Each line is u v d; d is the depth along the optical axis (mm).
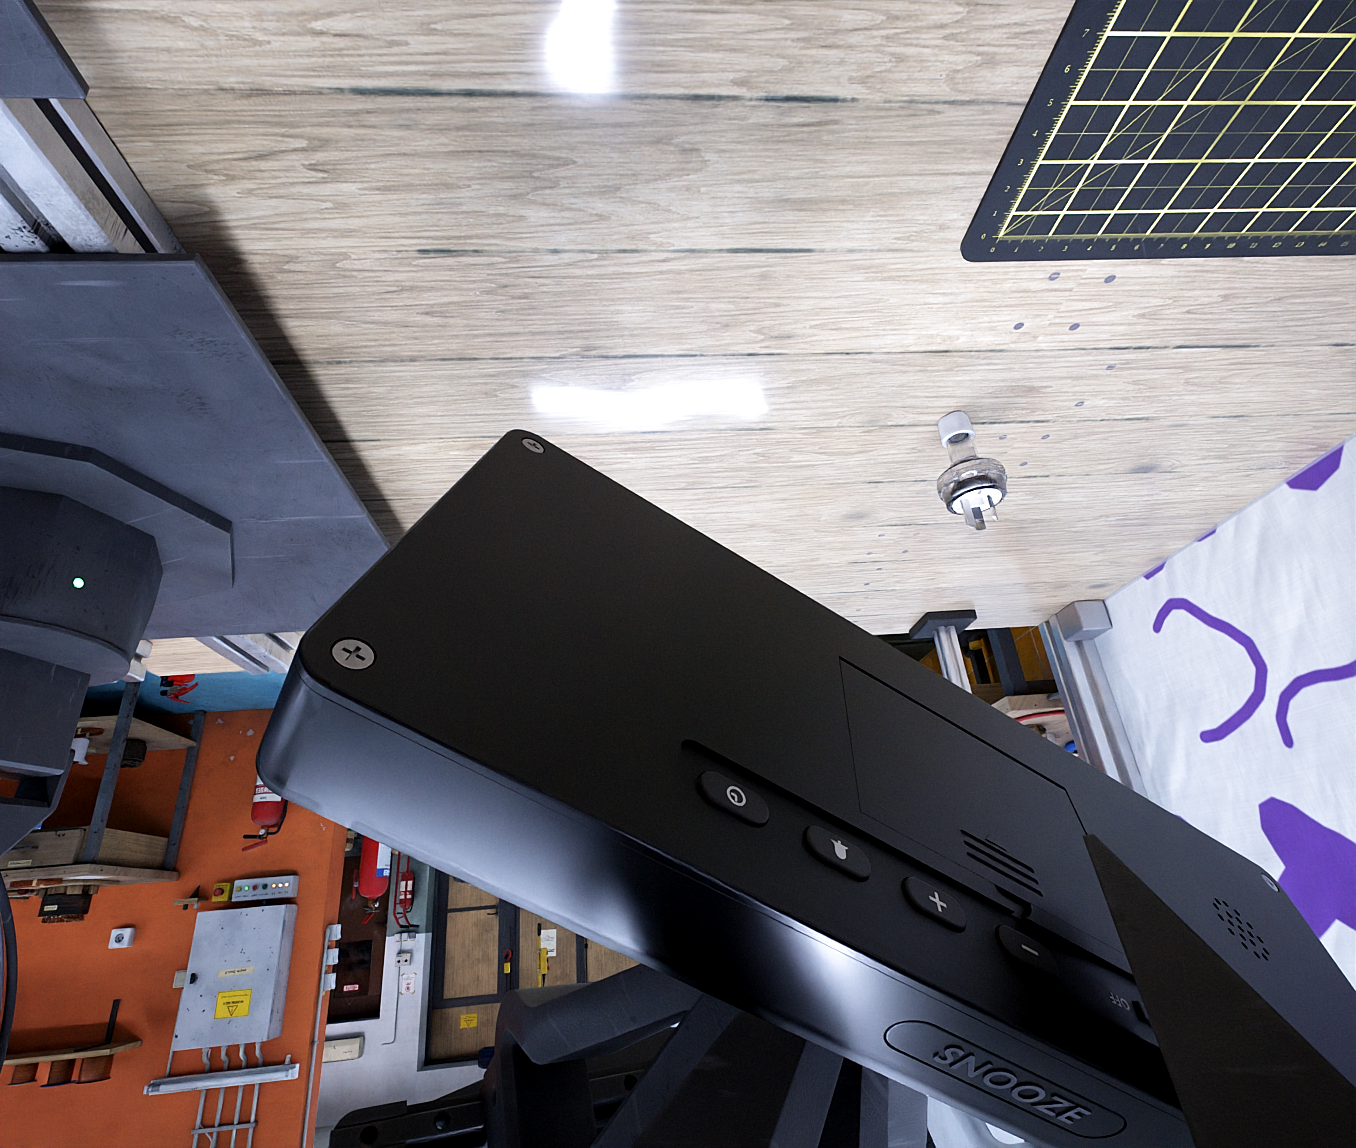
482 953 8854
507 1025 156
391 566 81
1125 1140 89
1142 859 128
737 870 75
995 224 341
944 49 270
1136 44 272
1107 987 96
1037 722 1758
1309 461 580
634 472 512
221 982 3288
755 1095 85
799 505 575
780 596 129
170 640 713
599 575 102
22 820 384
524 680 79
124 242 277
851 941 76
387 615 75
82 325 295
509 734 72
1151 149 312
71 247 269
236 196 298
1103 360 443
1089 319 409
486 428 452
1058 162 314
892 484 557
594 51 260
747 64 269
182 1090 3179
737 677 102
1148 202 337
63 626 373
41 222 266
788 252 349
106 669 422
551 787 70
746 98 280
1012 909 97
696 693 94
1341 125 309
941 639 832
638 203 318
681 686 93
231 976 3301
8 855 2987
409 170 295
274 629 595
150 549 426
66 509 384
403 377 404
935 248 354
